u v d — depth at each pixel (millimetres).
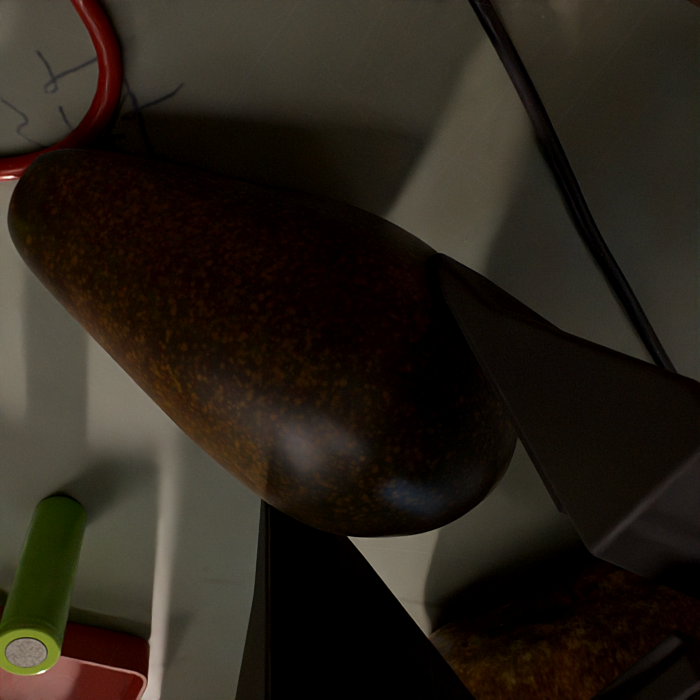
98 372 202
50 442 209
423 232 200
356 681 151
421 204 196
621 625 221
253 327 140
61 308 193
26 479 212
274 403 139
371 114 185
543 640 223
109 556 227
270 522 169
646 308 220
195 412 149
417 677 161
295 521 174
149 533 226
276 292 142
